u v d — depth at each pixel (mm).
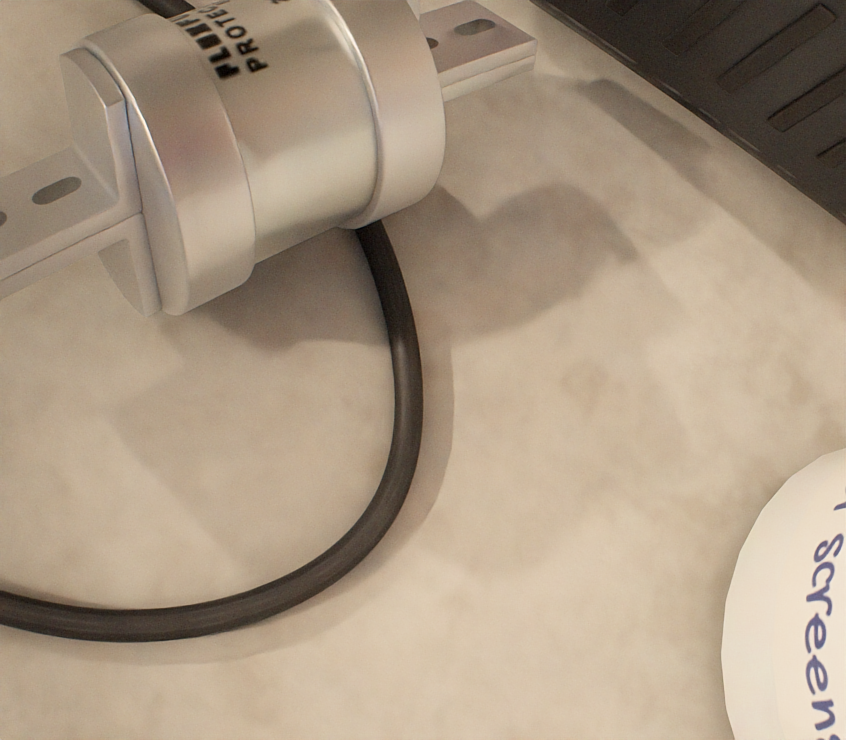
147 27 85
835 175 149
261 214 93
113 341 105
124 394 105
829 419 158
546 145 141
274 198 93
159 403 107
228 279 95
